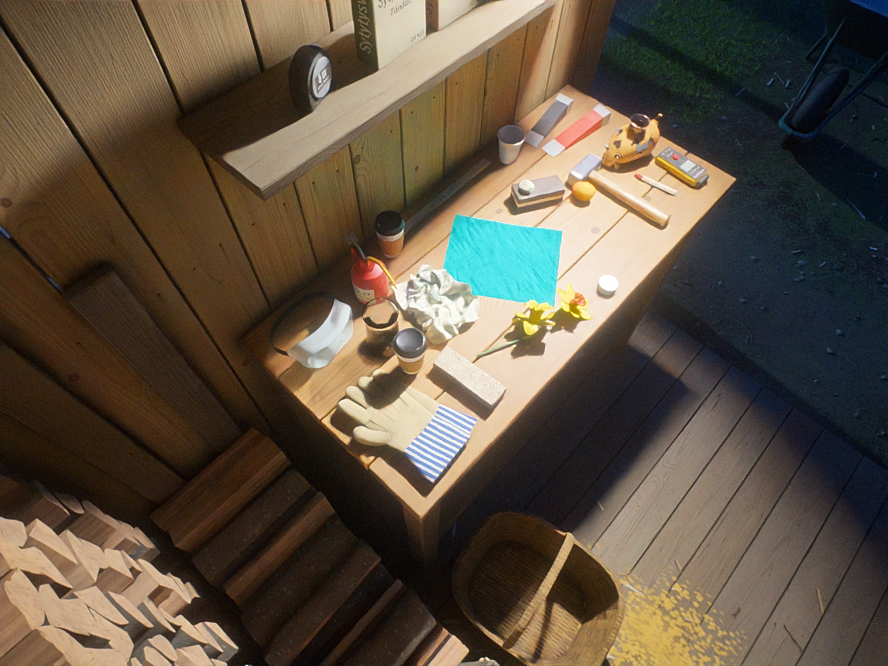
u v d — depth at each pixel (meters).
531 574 1.777
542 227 1.371
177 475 1.315
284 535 1.360
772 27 3.217
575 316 1.248
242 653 1.257
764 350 2.189
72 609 0.704
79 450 1.017
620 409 2.060
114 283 0.853
